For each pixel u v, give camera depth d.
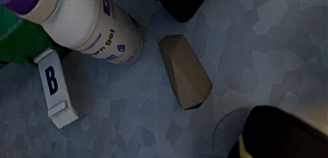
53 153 0.249
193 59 0.183
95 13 0.140
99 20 0.145
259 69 0.173
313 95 0.158
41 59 0.228
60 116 0.219
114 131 0.220
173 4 0.153
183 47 0.182
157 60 0.208
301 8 0.165
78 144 0.236
